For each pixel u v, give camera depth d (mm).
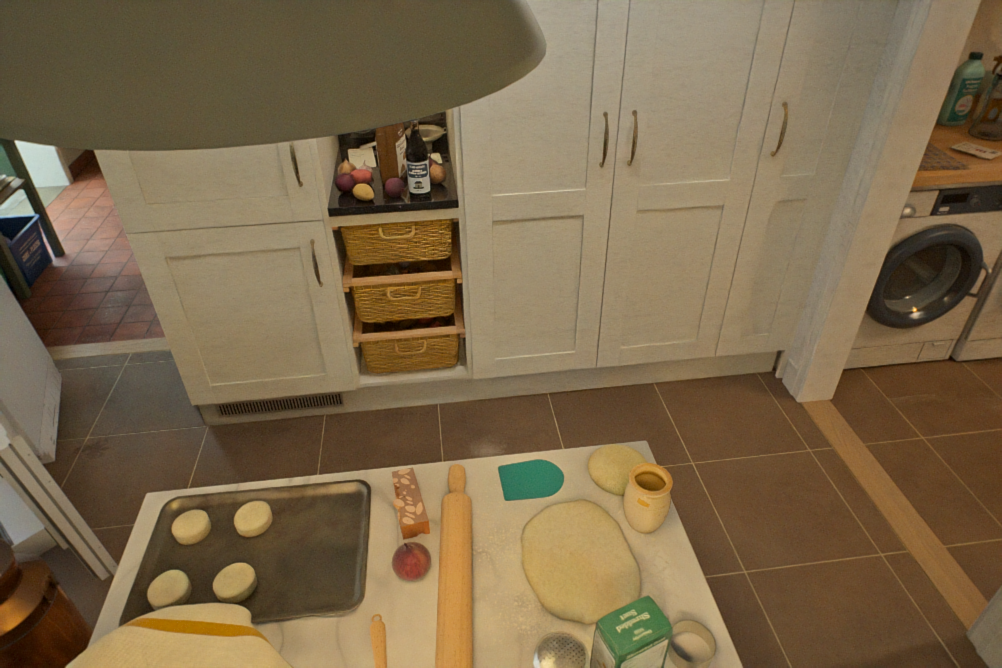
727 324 2578
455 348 2528
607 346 2564
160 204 2011
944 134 2570
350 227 2171
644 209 2236
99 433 2575
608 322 2496
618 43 1910
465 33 280
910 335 2741
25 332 2481
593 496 1140
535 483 1161
